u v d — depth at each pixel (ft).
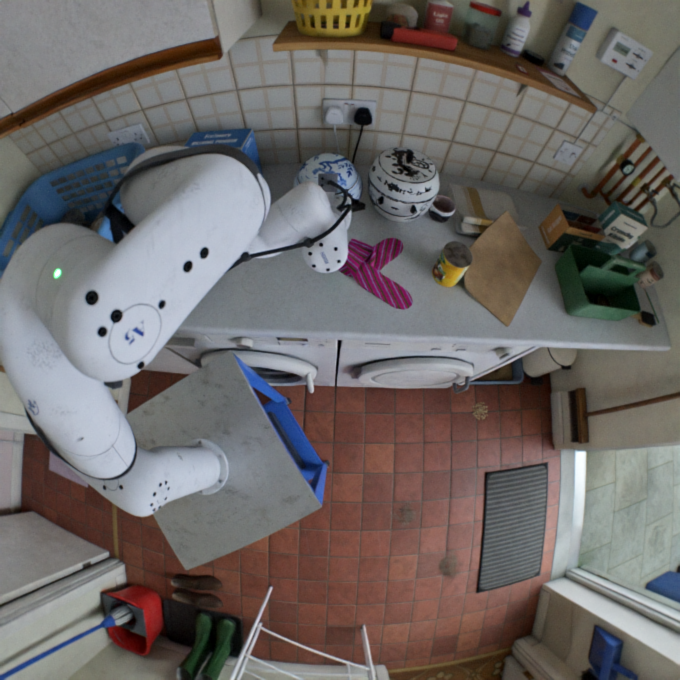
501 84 1.766
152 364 4.220
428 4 1.155
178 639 3.421
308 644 3.610
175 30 0.841
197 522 1.791
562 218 2.334
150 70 1.020
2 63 0.631
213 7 0.800
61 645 1.664
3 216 1.983
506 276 2.504
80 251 0.462
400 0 1.246
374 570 4.167
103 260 0.431
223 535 1.770
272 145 2.709
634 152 1.885
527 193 2.945
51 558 2.801
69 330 0.402
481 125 2.248
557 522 4.286
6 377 2.245
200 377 2.137
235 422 2.040
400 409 5.086
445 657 3.415
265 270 2.519
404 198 2.232
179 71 1.738
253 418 2.053
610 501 4.303
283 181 2.865
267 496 1.880
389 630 3.718
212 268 0.653
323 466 3.981
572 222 2.305
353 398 5.143
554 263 2.624
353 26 1.196
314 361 3.515
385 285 2.470
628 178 2.238
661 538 3.770
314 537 4.370
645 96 1.254
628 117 1.527
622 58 1.063
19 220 2.036
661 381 2.480
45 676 1.383
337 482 4.689
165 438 1.981
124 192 0.649
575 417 4.146
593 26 0.989
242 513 1.833
